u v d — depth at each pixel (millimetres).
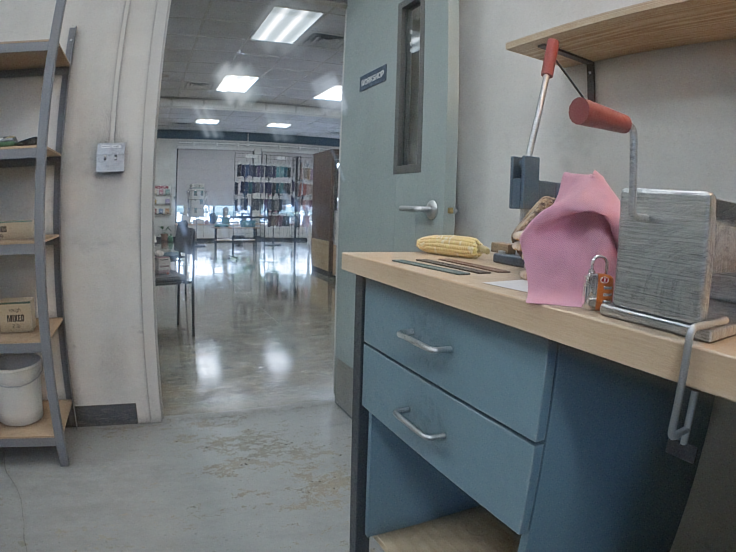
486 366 699
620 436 692
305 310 4786
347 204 2292
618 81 1093
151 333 2088
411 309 891
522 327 585
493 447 683
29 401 1637
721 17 695
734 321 414
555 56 938
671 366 397
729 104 819
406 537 1152
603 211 539
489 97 1567
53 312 1890
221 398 2507
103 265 1968
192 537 1352
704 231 382
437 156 1600
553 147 1326
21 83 1676
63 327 1911
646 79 1014
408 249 1795
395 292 944
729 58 795
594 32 945
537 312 561
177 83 7596
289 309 4802
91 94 1833
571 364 610
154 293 2117
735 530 791
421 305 859
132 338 2063
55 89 1755
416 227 1738
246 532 1416
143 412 2120
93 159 1885
